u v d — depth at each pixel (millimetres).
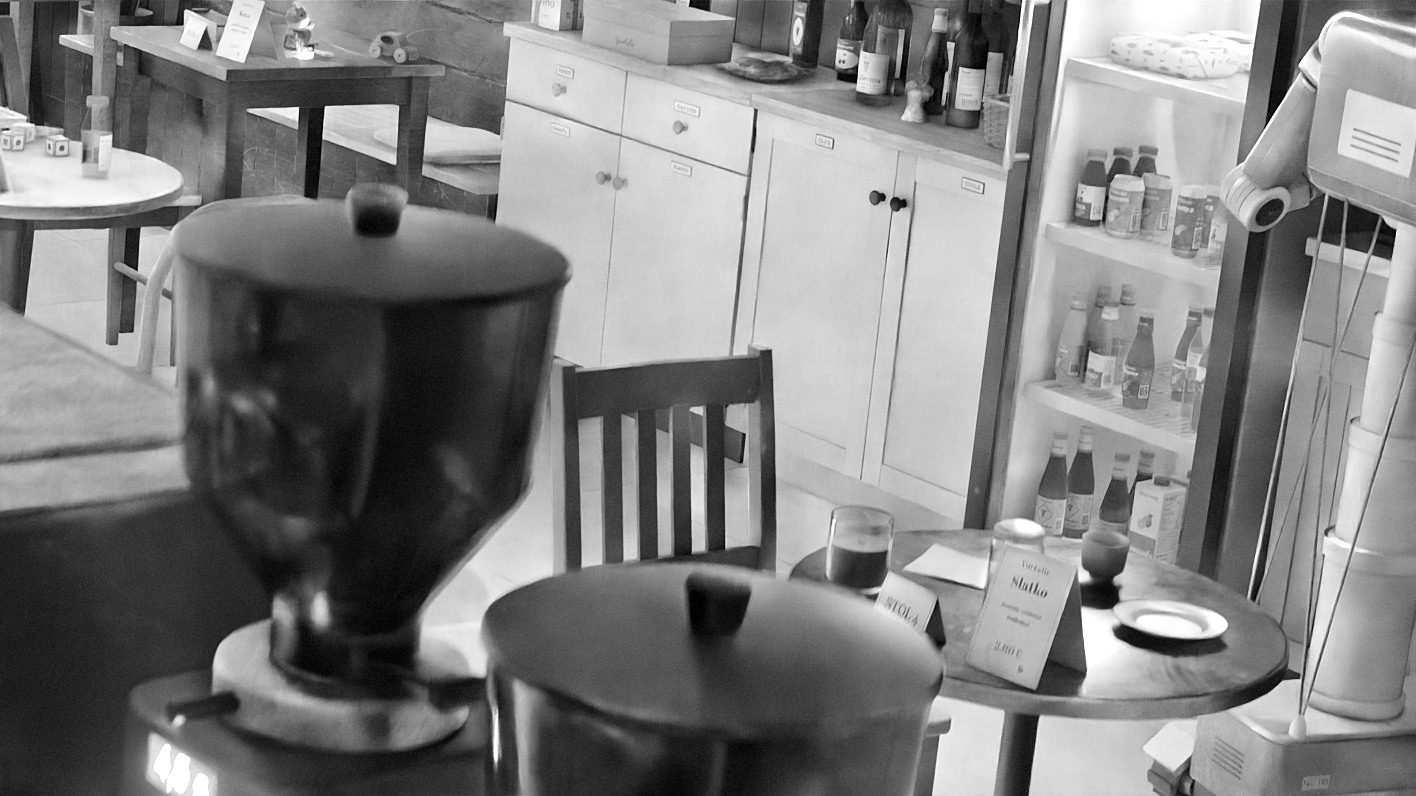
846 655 1316
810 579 3759
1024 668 3470
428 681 1528
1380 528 4890
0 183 5431
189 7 9100
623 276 7052
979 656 3510
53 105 9899
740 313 6750
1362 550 4900
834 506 6661
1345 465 5463
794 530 6462
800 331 6614
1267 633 3734
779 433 6692
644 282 6996
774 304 6670
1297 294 5533
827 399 6570
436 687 1511
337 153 7920
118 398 2028
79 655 1803
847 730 1253
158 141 8602
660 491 6640
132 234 7409
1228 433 5508
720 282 6791
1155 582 3888
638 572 1405
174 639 1845
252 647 1601
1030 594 3485
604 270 7104
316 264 1473
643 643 1299
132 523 1809
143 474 1872
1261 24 5324
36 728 1797
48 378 2058
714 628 1318
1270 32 5311
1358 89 4780
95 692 1818
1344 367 5436
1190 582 3903
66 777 1820
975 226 6178
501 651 1290
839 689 1280
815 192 6532
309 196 7699
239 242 1503
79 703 1812
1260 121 5347
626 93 6976
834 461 6564
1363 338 5397
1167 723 5176
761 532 4434
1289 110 5057
